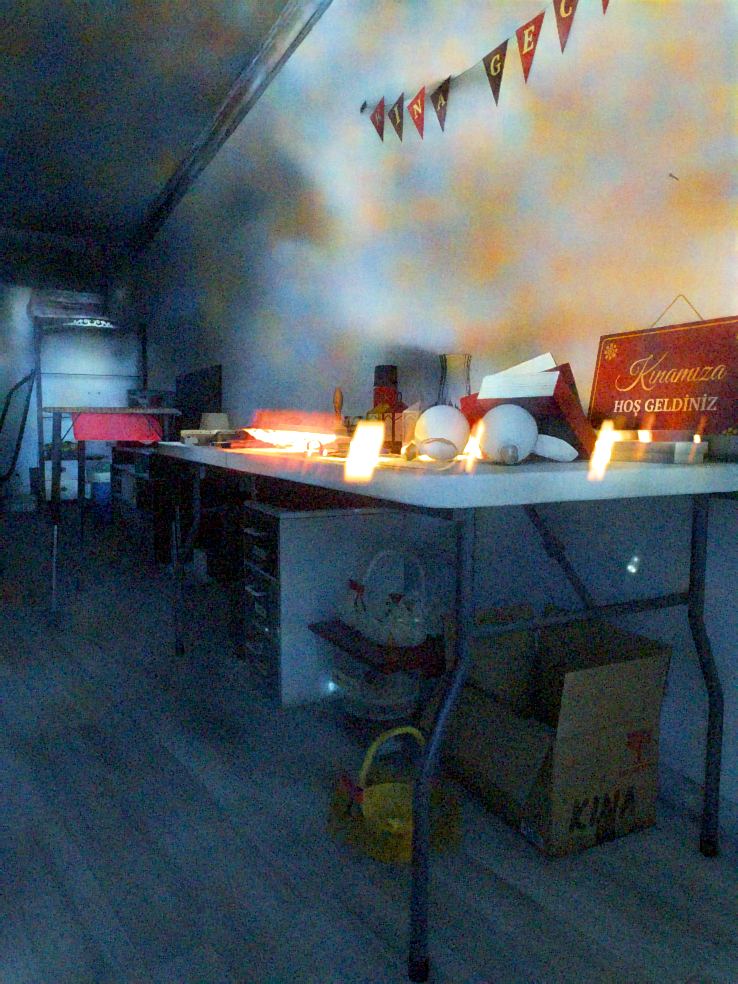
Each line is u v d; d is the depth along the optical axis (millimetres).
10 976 1004
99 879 1219
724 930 1102
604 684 1276
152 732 1803
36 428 6681
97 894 1180
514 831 1369
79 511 3233
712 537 1360
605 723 1303
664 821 1406
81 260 6753
